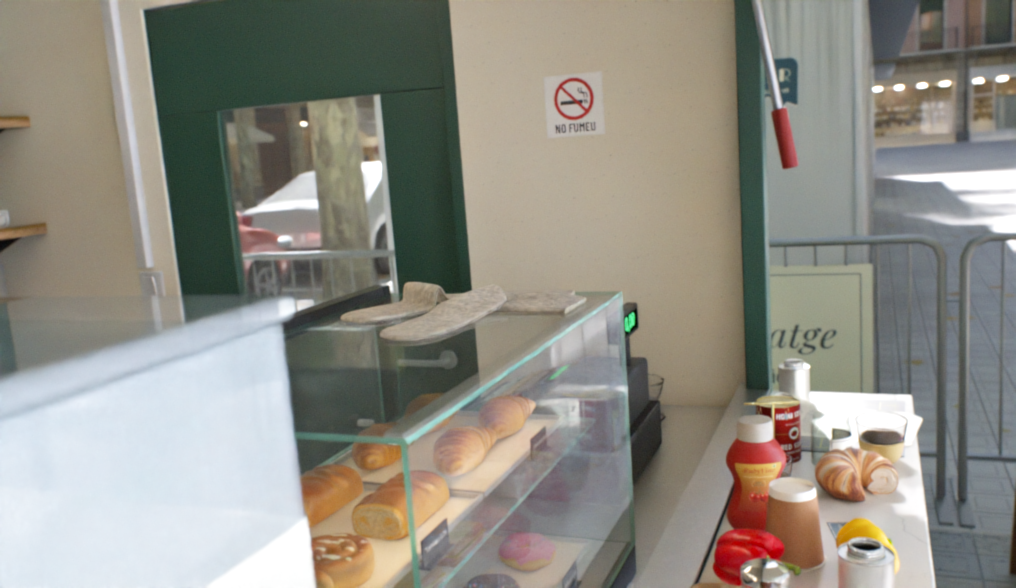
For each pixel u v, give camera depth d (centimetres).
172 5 265.2
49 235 297.2
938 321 368.6
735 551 122.3
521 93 229.4
